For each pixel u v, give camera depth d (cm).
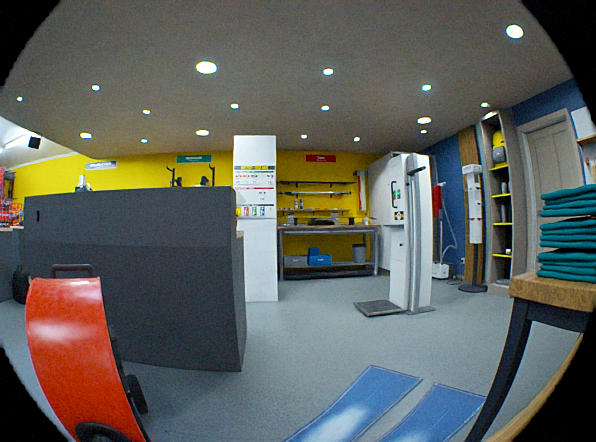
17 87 112.5
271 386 121.4
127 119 285.3
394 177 256.7
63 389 27.1
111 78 185.1
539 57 105.2
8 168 395.2
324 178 484.5
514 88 179.0
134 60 168.1
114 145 376.6
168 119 305.9
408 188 238.6
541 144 189.8
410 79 215.8
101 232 117.6
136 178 447.9
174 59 180.4
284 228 408.0
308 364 146.3
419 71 198.9
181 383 116.0
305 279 411.6
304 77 227.2
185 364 131.8
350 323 214.8
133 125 308.0
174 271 123.5
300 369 140.2
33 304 35.3
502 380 29.8
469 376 102.3
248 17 141.1
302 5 130.6
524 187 217.5
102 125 287.2
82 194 116.9
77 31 101.6
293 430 84.7
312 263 433.9
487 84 191.2
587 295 13.5
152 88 222.0
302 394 113.5
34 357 25.8
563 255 23.8
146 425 73.7
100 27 111.4
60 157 427.0
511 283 33.5
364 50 178.8
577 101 92.8
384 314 230.8
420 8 117.3
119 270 120.3
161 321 126.6
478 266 300.4
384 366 135.5
